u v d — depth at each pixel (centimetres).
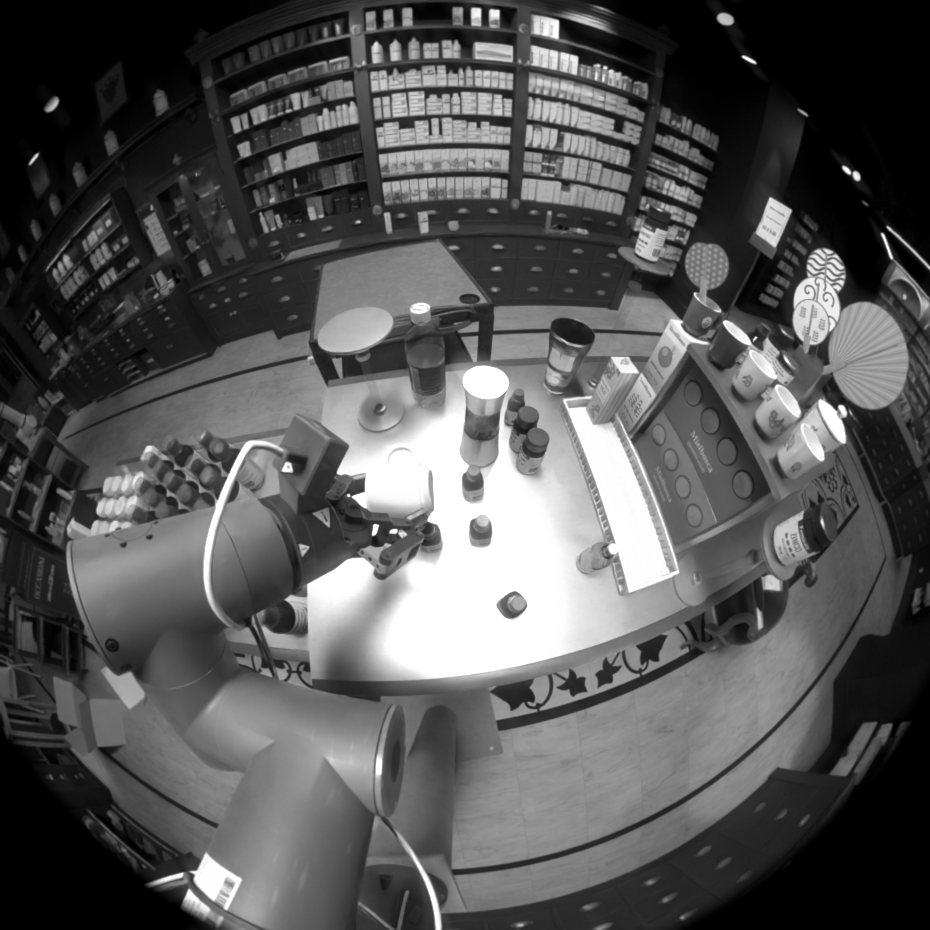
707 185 154.8
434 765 50.6
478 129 138.2
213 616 11.3
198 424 198.2
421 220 184.2
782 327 24.7
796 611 99.7
